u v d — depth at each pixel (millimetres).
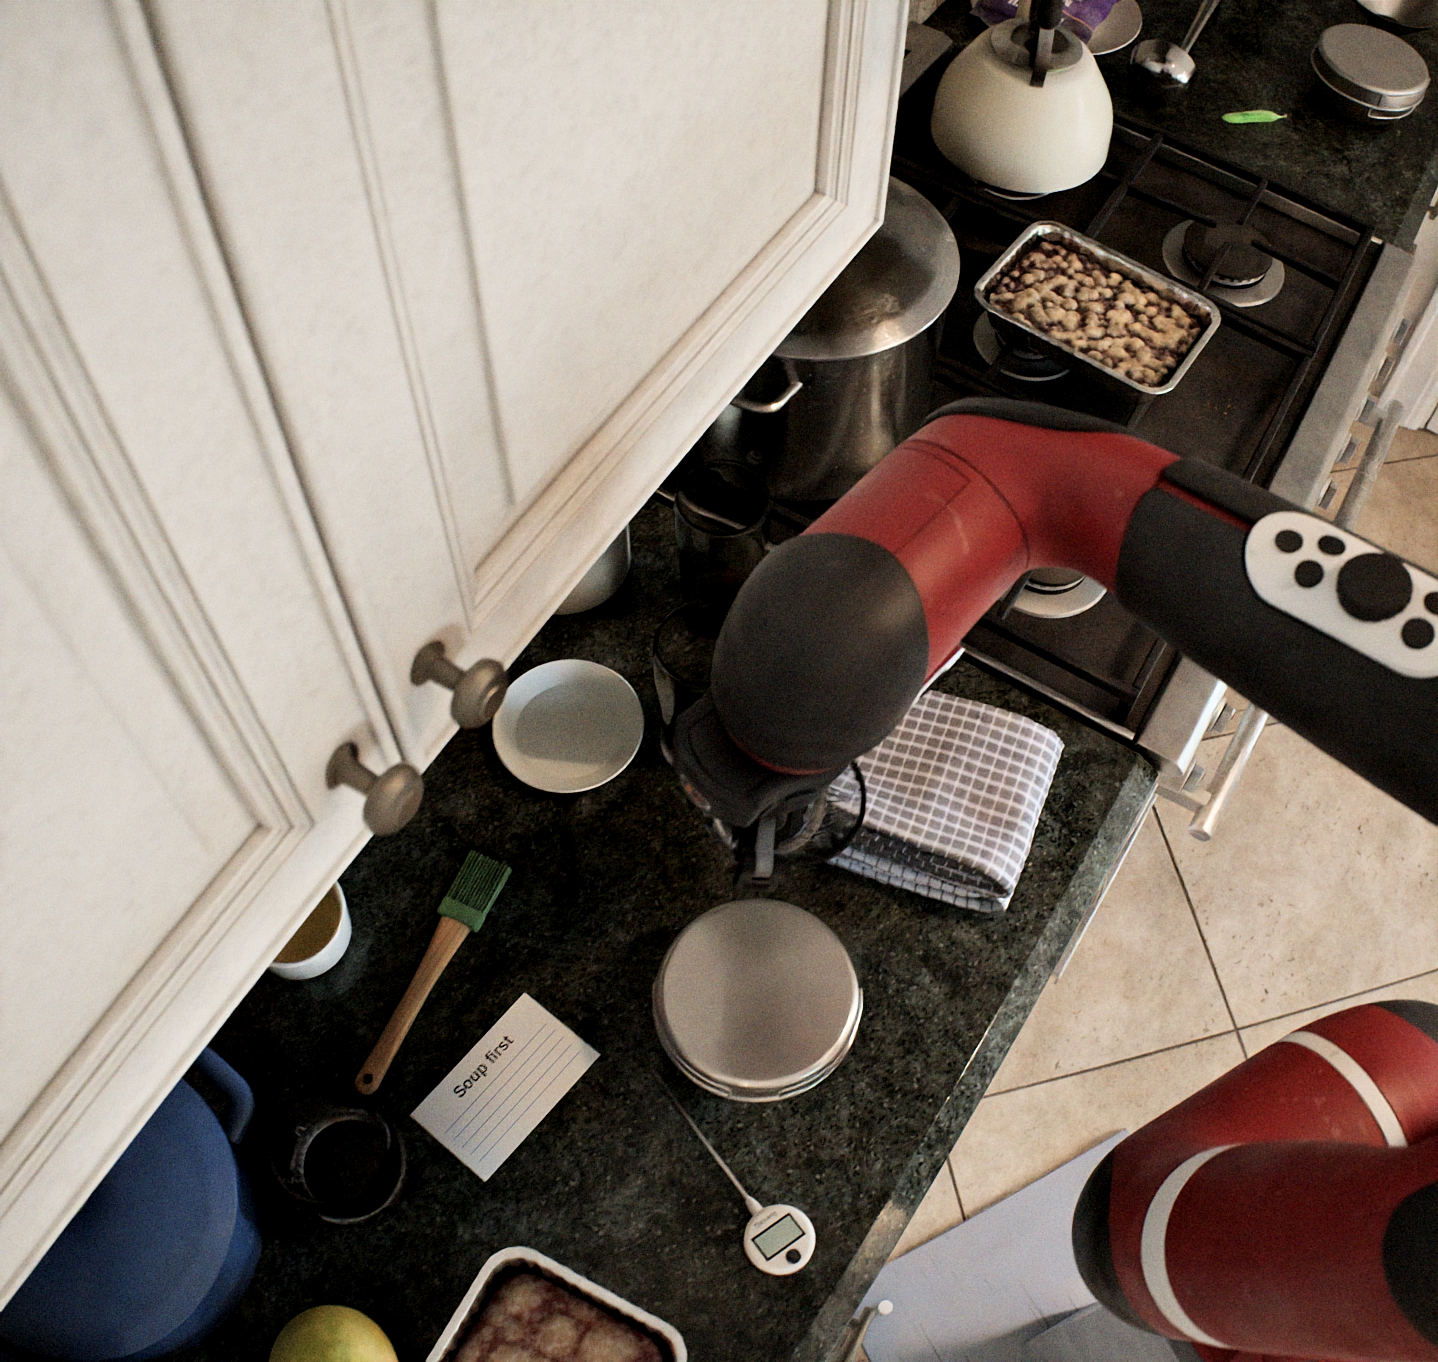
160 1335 873
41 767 440
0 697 407
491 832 1175
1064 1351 1615
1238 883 2138
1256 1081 822
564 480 698
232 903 595
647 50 551
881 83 788
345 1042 1083
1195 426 1415
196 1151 930
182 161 366
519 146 510
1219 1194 644
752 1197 1030
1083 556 671
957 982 1116
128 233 370
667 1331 939
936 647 654
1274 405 1432
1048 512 666
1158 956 2079
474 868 1148
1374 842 2173
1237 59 1725
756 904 1071
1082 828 1183
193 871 553
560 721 1220
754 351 820
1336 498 2514
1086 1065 1996
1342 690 570
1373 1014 843
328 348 478
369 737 637
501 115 490
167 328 403
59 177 336
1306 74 1716
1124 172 1610
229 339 423
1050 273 1414
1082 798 1197
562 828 1178
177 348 411
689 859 1166
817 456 1238
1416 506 2511
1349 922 2105
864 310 1138
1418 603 560
